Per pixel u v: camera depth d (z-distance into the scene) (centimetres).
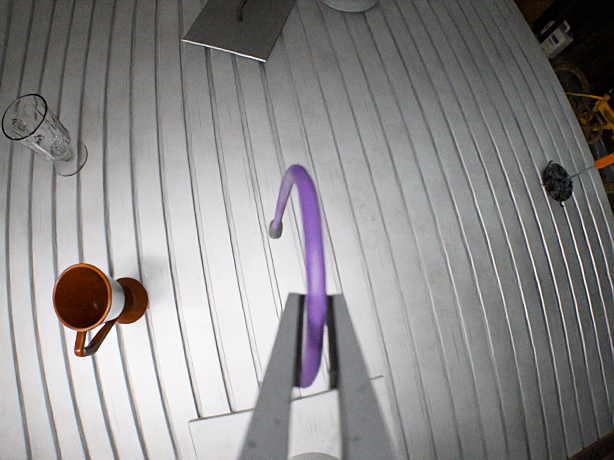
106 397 43.2
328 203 55.9
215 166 54.2
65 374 42.8
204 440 43.1
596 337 59.2
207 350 47.6
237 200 53.5
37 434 39.6
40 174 48.9
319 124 59.1
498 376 53.7
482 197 61.3
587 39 174.0
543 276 59.8
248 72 59.4
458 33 71.7
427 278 55.7
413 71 65.9
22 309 43.6
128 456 41.6
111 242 48.8
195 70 57.9
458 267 57.1
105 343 45.1
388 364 51.9
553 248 61.8
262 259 52.0
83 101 54.3
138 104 54.6
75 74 54.0
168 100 55.7
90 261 47.5
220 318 49.0
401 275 55.0
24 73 52.3
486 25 74.9
